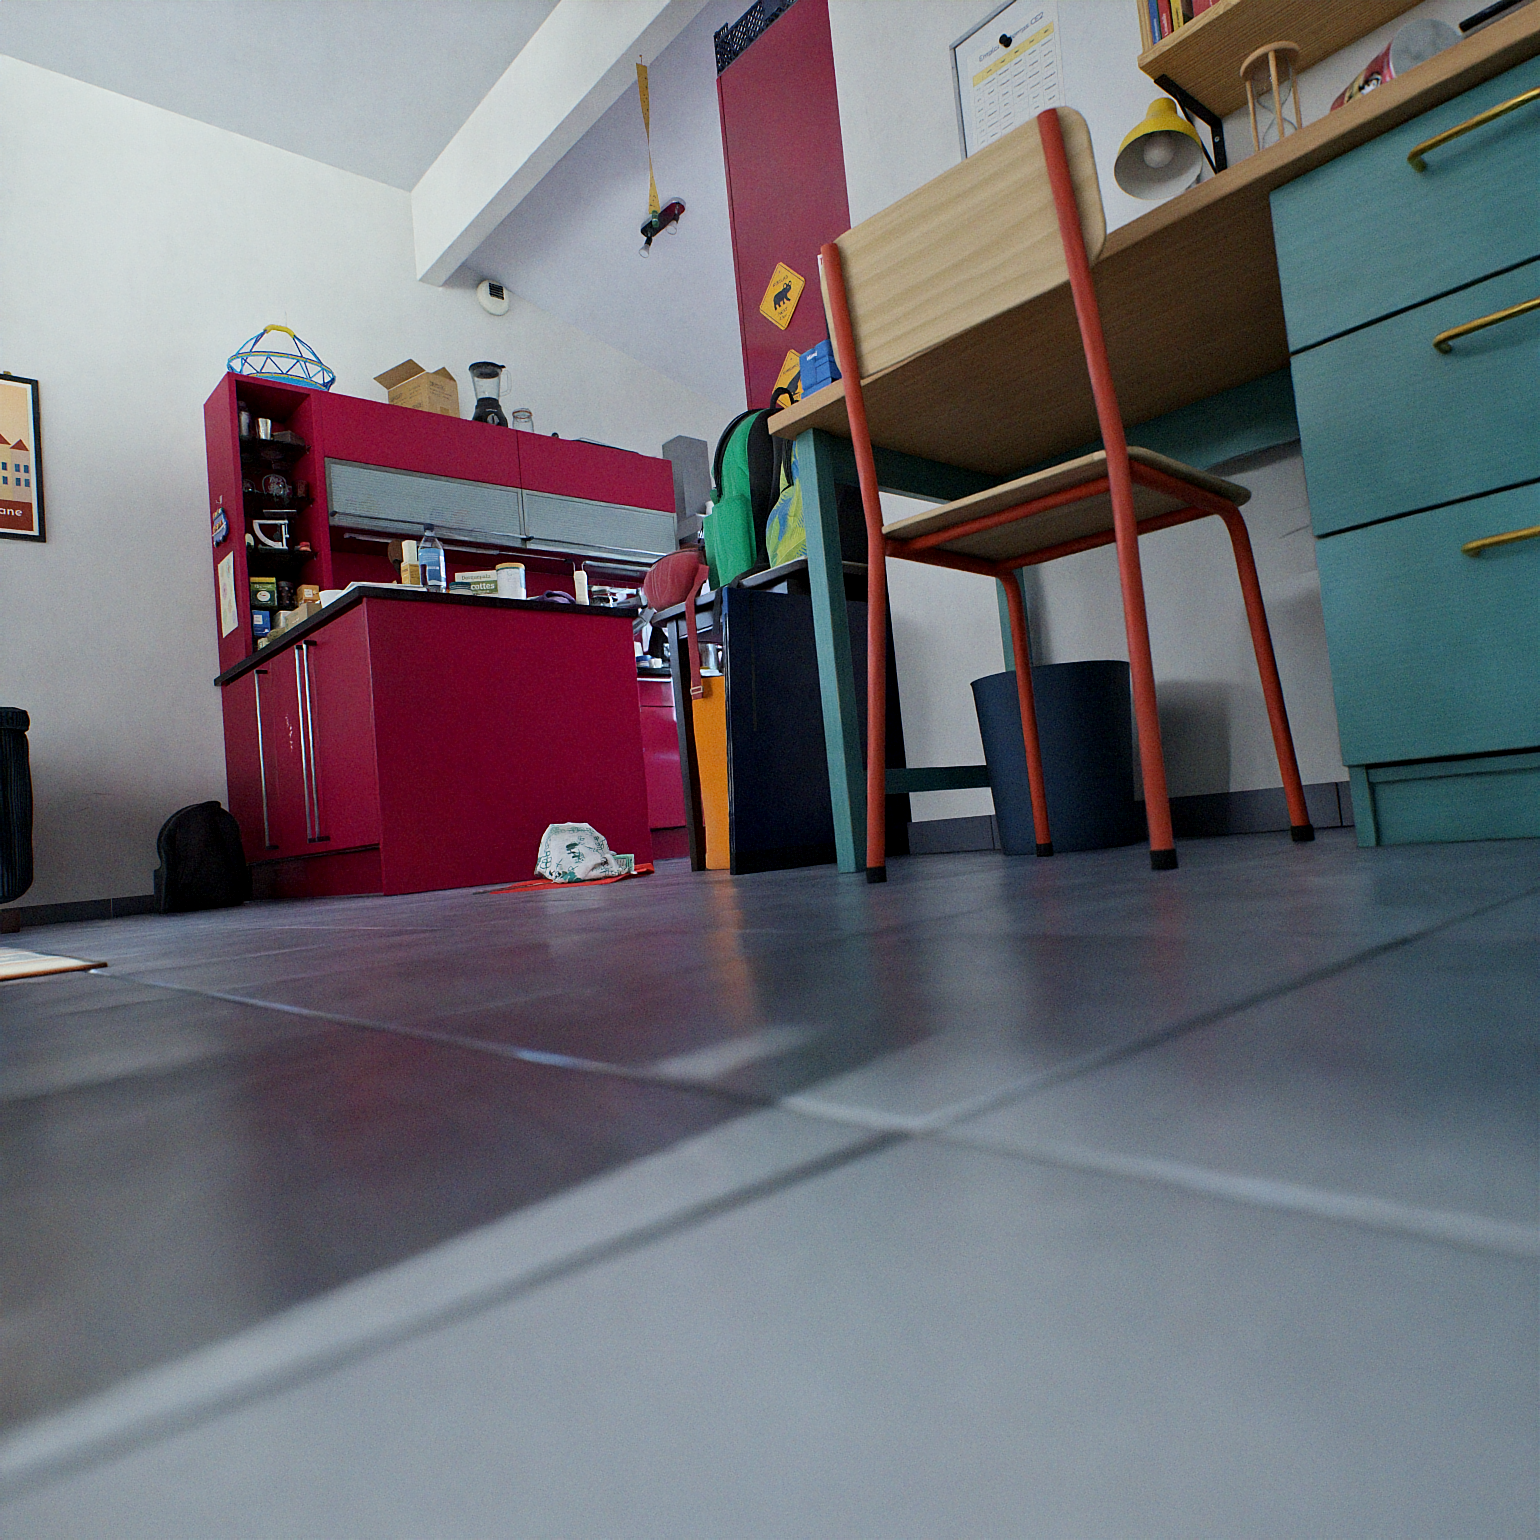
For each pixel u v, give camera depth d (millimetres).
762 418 2556
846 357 1336
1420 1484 106
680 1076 326
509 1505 117
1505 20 955
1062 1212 186
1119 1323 145
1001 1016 373
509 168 4375
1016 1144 230
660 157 4462
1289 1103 239
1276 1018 328
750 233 2993
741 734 2059
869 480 1344
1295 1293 149
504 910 1523
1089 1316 148
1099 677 1675
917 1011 398
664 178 4574
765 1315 157
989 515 1285
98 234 4193
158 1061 452
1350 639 1095
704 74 4044
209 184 4493
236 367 4483
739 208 3025
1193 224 1202
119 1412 147
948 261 1241
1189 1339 139
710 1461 122
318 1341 163
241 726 4101
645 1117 280
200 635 4277
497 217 4632
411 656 3199
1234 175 1141
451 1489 121
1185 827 1839
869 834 1312
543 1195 223
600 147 4438
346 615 3242
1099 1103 253
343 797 3305
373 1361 154
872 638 1335
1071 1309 150
